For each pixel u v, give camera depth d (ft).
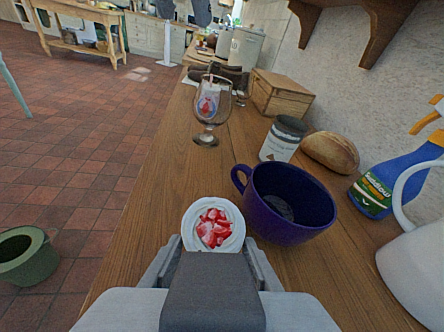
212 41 5.770
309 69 2.546
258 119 1.999
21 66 8.420
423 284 0.661
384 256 0.828
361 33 1.780
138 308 0.234
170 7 0.703
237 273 0.215
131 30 14.154
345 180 1.396
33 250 2.358
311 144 1.470
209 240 0.486
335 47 2.102
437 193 1.117
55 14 10.263
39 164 4.328
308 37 2.613
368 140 1.587
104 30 13.938
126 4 14.415
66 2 8.617
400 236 0.817
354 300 0.710
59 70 9.032
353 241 0.944
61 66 9.505
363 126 1.648
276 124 1.138
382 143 1.469
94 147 5.211
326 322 0.227
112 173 4.604
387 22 1.401
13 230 2.486
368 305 0.706
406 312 0.717
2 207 3.383
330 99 2.087
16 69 8.059
